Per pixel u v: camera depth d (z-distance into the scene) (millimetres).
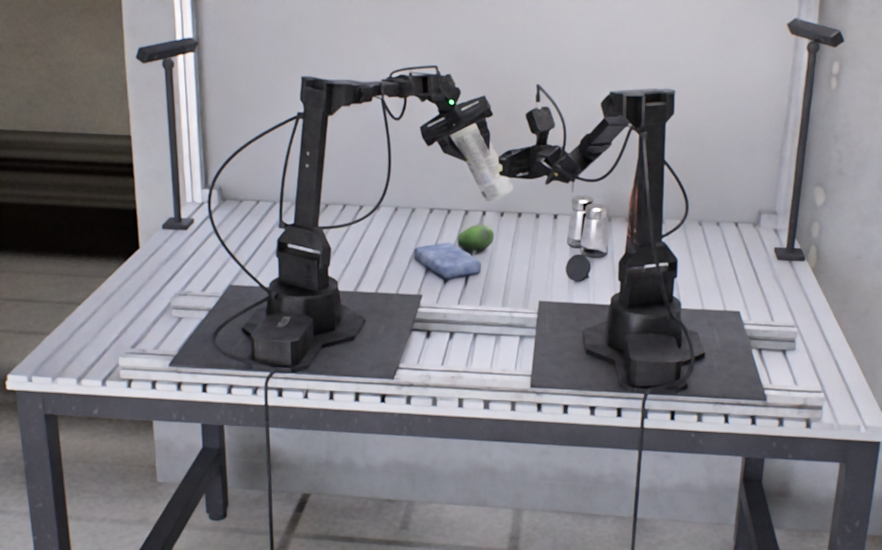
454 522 3395
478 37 2928
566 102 2959
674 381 2003
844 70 2960
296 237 2179
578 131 2980
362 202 3094
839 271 3128
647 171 1993
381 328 2239
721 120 2938
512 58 2936
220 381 2114
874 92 2969
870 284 3130
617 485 3403
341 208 3079
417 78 2373
